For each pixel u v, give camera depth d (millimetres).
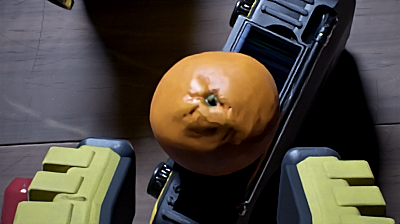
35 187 202
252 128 414
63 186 202
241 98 411
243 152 418
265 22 465
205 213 461
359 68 558
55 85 574
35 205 196
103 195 203
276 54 461
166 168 478
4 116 574
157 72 569
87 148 217
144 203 557
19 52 580
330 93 557
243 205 451
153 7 576
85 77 573
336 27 476
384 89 554
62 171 211
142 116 566
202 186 455
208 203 453
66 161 211
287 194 214
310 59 459
